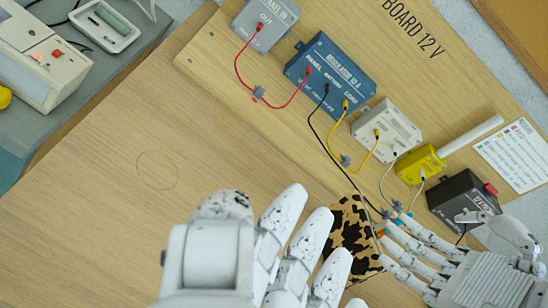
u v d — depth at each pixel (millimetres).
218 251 64
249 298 59
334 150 783
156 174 460
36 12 611
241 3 788
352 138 878
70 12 639
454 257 438
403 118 855
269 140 660
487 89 811
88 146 419
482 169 931
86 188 390
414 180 934
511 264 390
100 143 431
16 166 549
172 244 64
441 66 798
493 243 1123
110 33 694
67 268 337
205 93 617
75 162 398
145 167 455
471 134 849
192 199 476
